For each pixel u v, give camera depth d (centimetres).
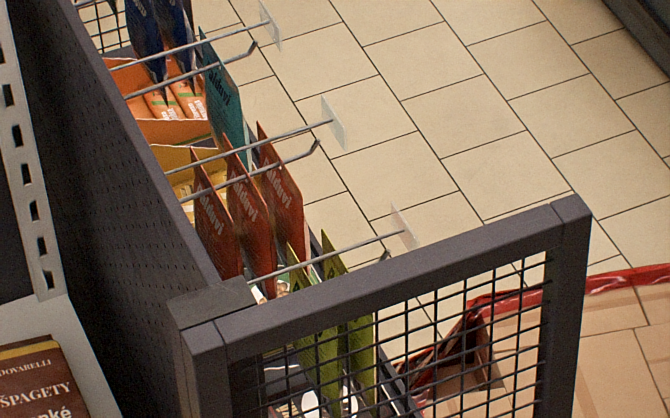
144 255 152.2
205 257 131.7
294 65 422.3
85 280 195.8
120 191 153.2
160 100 224.7
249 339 126.7
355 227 386.0
